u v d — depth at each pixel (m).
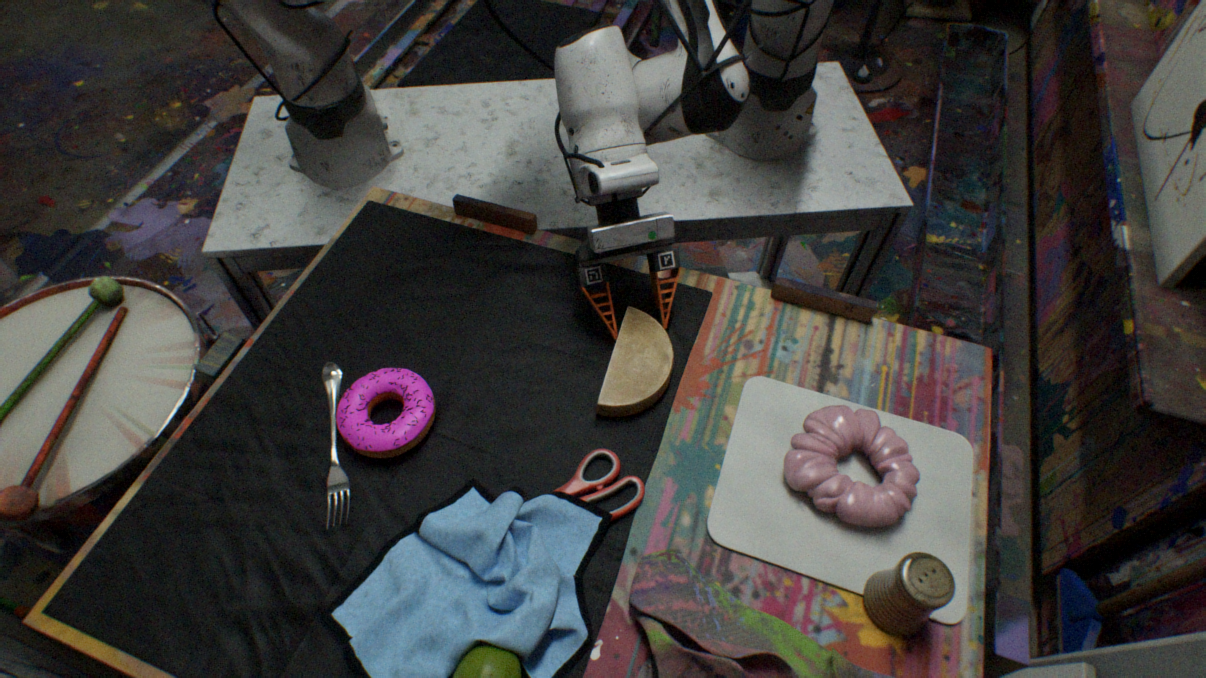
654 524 0.681
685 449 0.729
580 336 0.818
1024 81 2.434
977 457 0.717
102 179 2.219
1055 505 1.334
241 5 0.877
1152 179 1.189
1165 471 1.049
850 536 0.666
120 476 0.925
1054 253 1.677
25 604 1.430
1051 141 1.912
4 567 1.476
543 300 0.852
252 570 0.661
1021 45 2.459
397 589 0.639
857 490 0.659
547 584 0.615
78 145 2.325
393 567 0.653
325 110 0.995
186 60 2.617
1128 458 1.149
